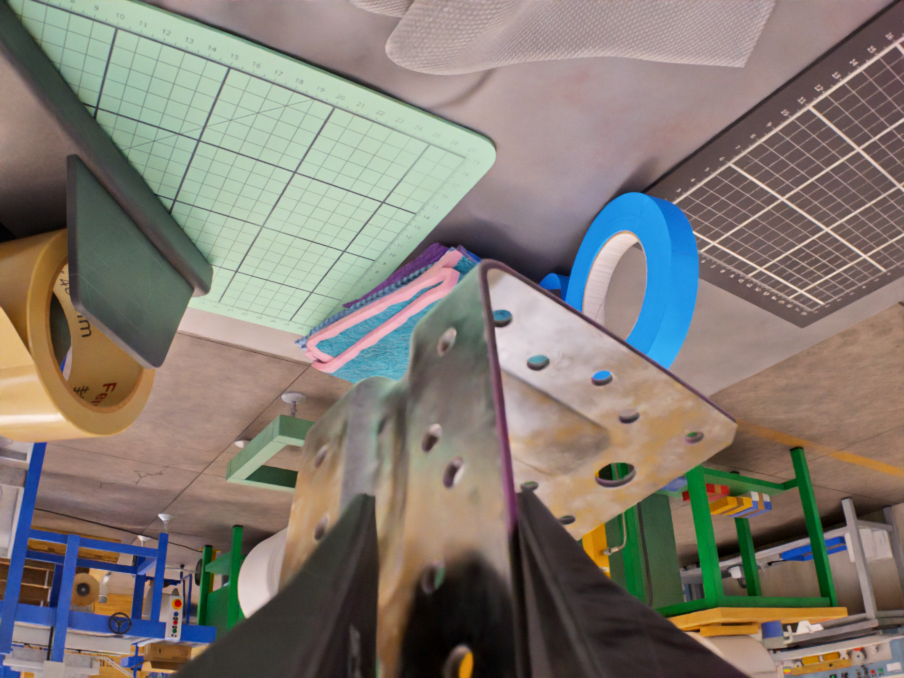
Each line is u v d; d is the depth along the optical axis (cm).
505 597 8.1
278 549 234.5
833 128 32.6
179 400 251.3
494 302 14.4
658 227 32.5
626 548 281.1
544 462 17.6
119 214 33.1
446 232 40.2
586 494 18.8
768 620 254.8
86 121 30.0
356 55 29.2
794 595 480.9
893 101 30.8
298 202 37.1
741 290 45.7
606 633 6.2
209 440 286.6
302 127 32.4
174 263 37.8
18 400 29.1
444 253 40.9
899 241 40.9
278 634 6.3
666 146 34.3
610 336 15.0
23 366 28.2
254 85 30.0
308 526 13.7
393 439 13.3
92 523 410.0
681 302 31.1
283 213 37.9
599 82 30.7
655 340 31.4
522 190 37.2
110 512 386.6
